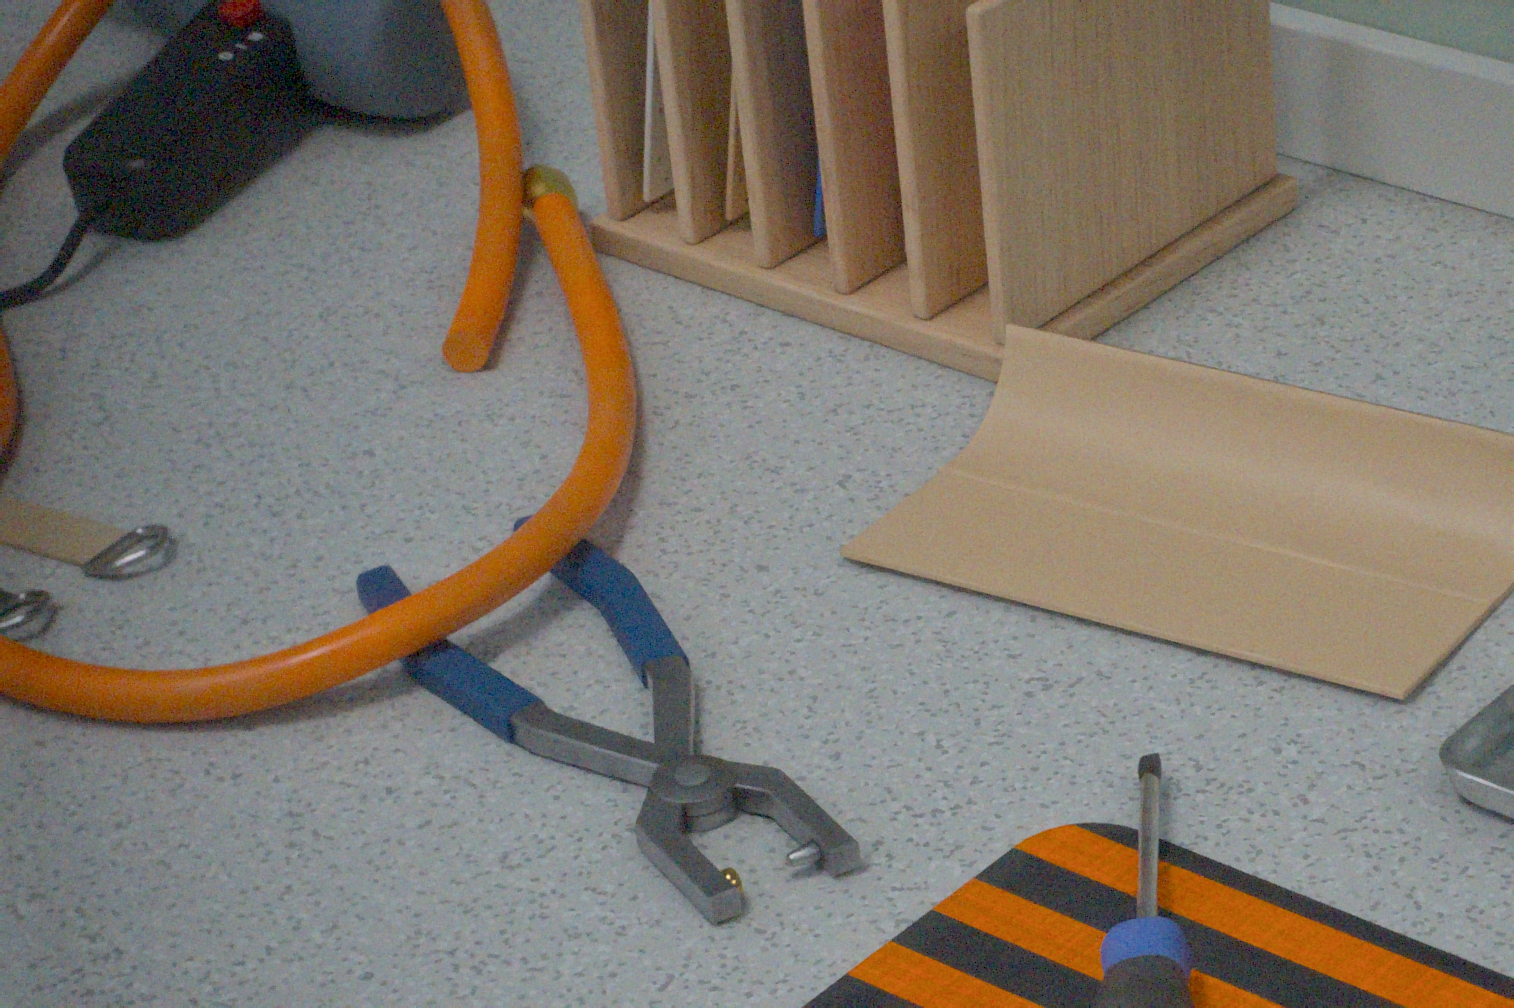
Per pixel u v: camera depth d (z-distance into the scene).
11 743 1.411
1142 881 1.276
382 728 1.405
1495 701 1.350
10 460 1.578
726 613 1.454
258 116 1.768
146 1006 1.280
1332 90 1.700
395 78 1.779
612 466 1.503
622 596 1.446
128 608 1.481
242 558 1.506
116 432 1.591
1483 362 1.574
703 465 1.543
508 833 1.348
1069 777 1.356
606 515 1.516
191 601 1.482
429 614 1.415
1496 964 1.258
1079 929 1.281
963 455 1.532
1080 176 1.580
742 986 1.271
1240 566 1.453
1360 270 1.644
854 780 1.362
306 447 1.573
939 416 1.564
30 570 1.507
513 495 1.533
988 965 1.268
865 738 1.382
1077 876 1.304
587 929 1.300
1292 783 1.345
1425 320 1.605
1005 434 1.536
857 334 1.618
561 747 1.375
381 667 1.438
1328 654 1.399
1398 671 1.387
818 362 1.606
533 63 1.858
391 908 1.316
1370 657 1.396
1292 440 1.491
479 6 1.739
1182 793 1.344
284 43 1.780
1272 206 1.677
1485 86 1.649
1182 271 1.641
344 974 1.288
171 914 1.320
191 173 1.728
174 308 1.676
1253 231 1.672
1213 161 1.646
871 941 1.286
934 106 1.564
